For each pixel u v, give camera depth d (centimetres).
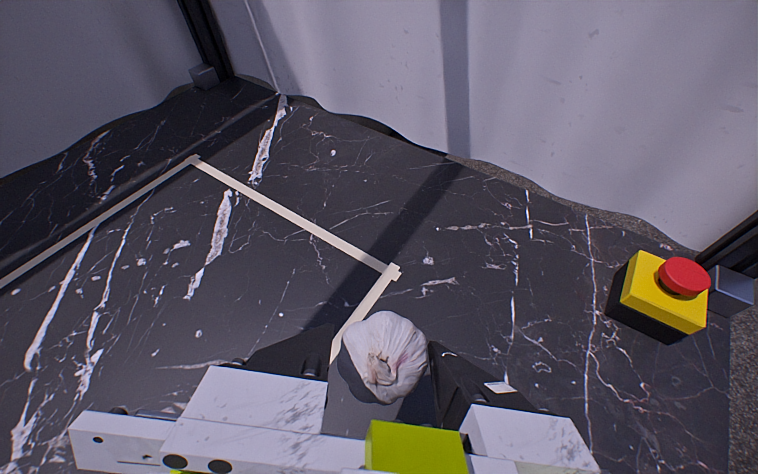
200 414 10.0
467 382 15.1
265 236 46.2
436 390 16.9
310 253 44.3
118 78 60.6
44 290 41.2
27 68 51.3
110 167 55.5
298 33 58.9
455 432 10.2
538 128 46.6
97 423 10.1
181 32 66.4
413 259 43.6
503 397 14.1
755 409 95.1
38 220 48.3
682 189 41.7
